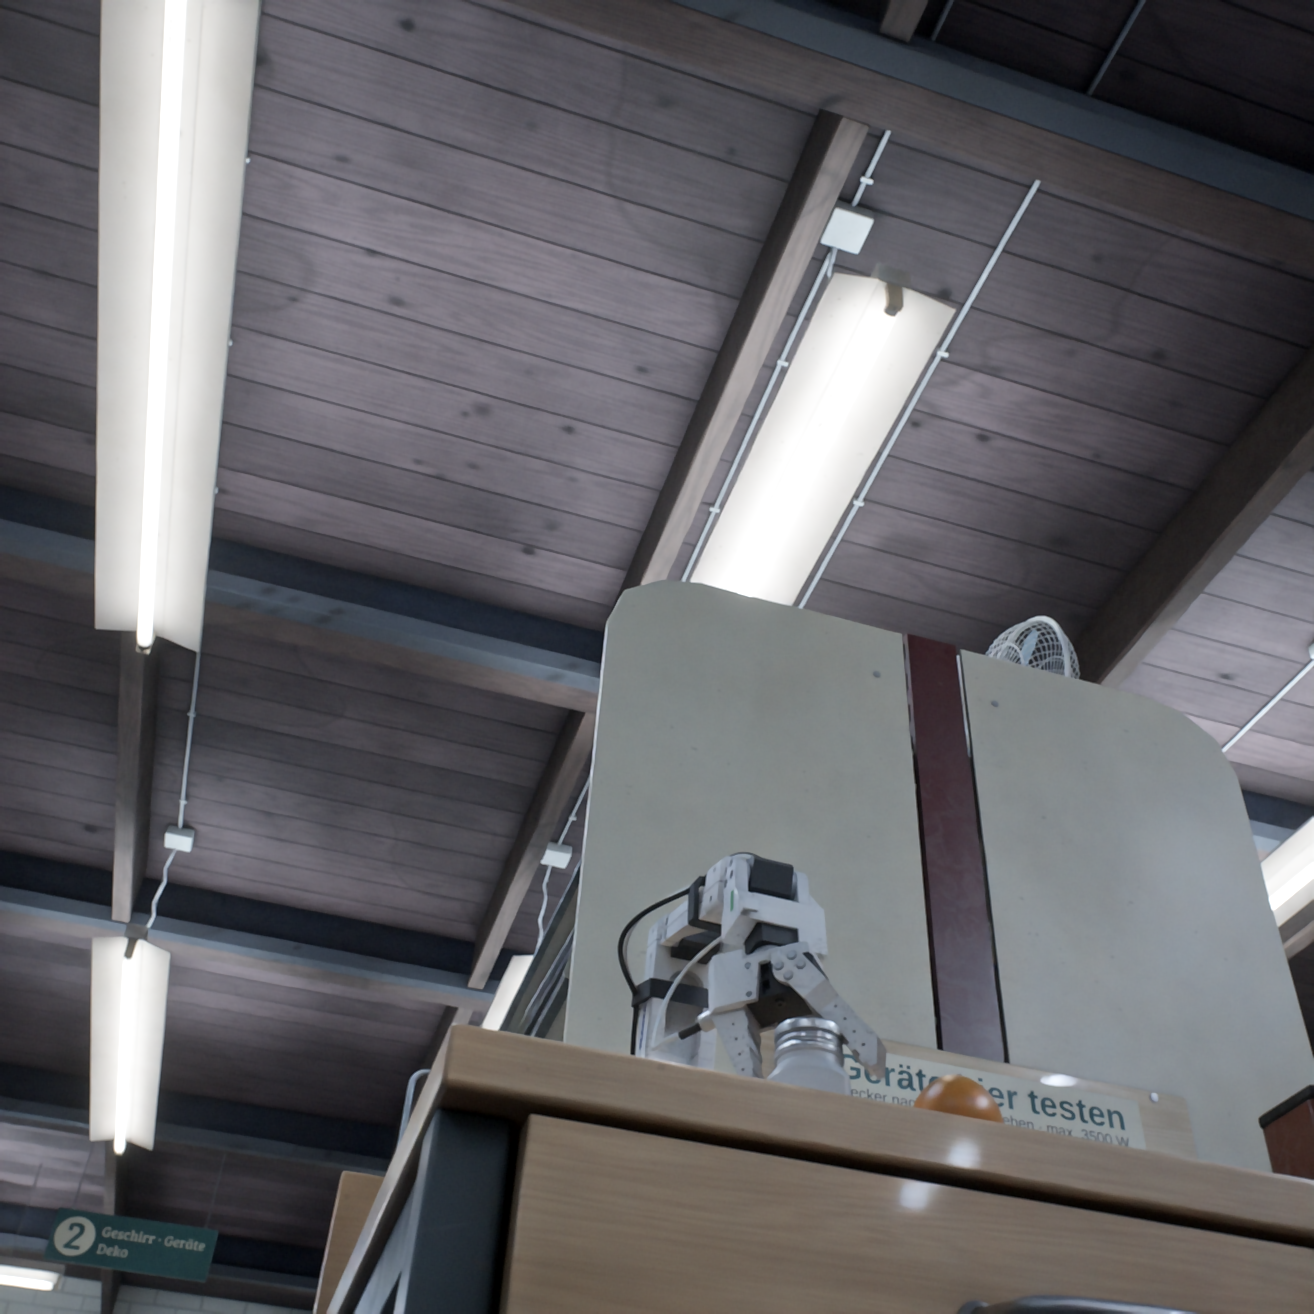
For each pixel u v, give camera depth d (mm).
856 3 2471
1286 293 2866
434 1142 608
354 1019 5427
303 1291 7256
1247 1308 657
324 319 3016
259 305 2997
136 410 2594
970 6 2466
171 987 5297
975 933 1532
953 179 2711
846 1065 1375
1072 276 2859
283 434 3260
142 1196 6928
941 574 3504
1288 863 3522
